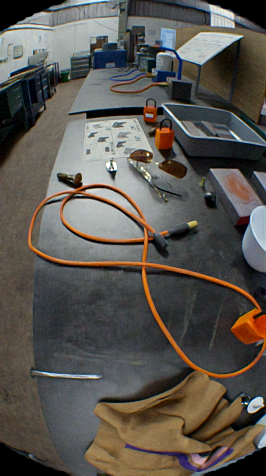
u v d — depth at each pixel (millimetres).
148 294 242
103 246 286
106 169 383
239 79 579
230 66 587
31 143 1974
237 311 234
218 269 269
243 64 493
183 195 347
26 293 1029
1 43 974
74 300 241
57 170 383
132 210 324
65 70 4031
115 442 130
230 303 241
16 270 1106
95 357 202
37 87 2388
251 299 237
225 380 181
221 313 234
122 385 183
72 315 230
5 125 2115
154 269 269
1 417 511
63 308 234
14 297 1007
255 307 235
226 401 156
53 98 3124
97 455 101
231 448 69
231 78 630
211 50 490
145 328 225
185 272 260
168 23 2996
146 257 278
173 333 221
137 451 117
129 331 222
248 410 142
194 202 339
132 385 184
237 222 305
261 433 81
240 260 277
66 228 302
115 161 398
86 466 89
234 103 697
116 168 380
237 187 332
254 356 195
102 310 236
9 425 488
